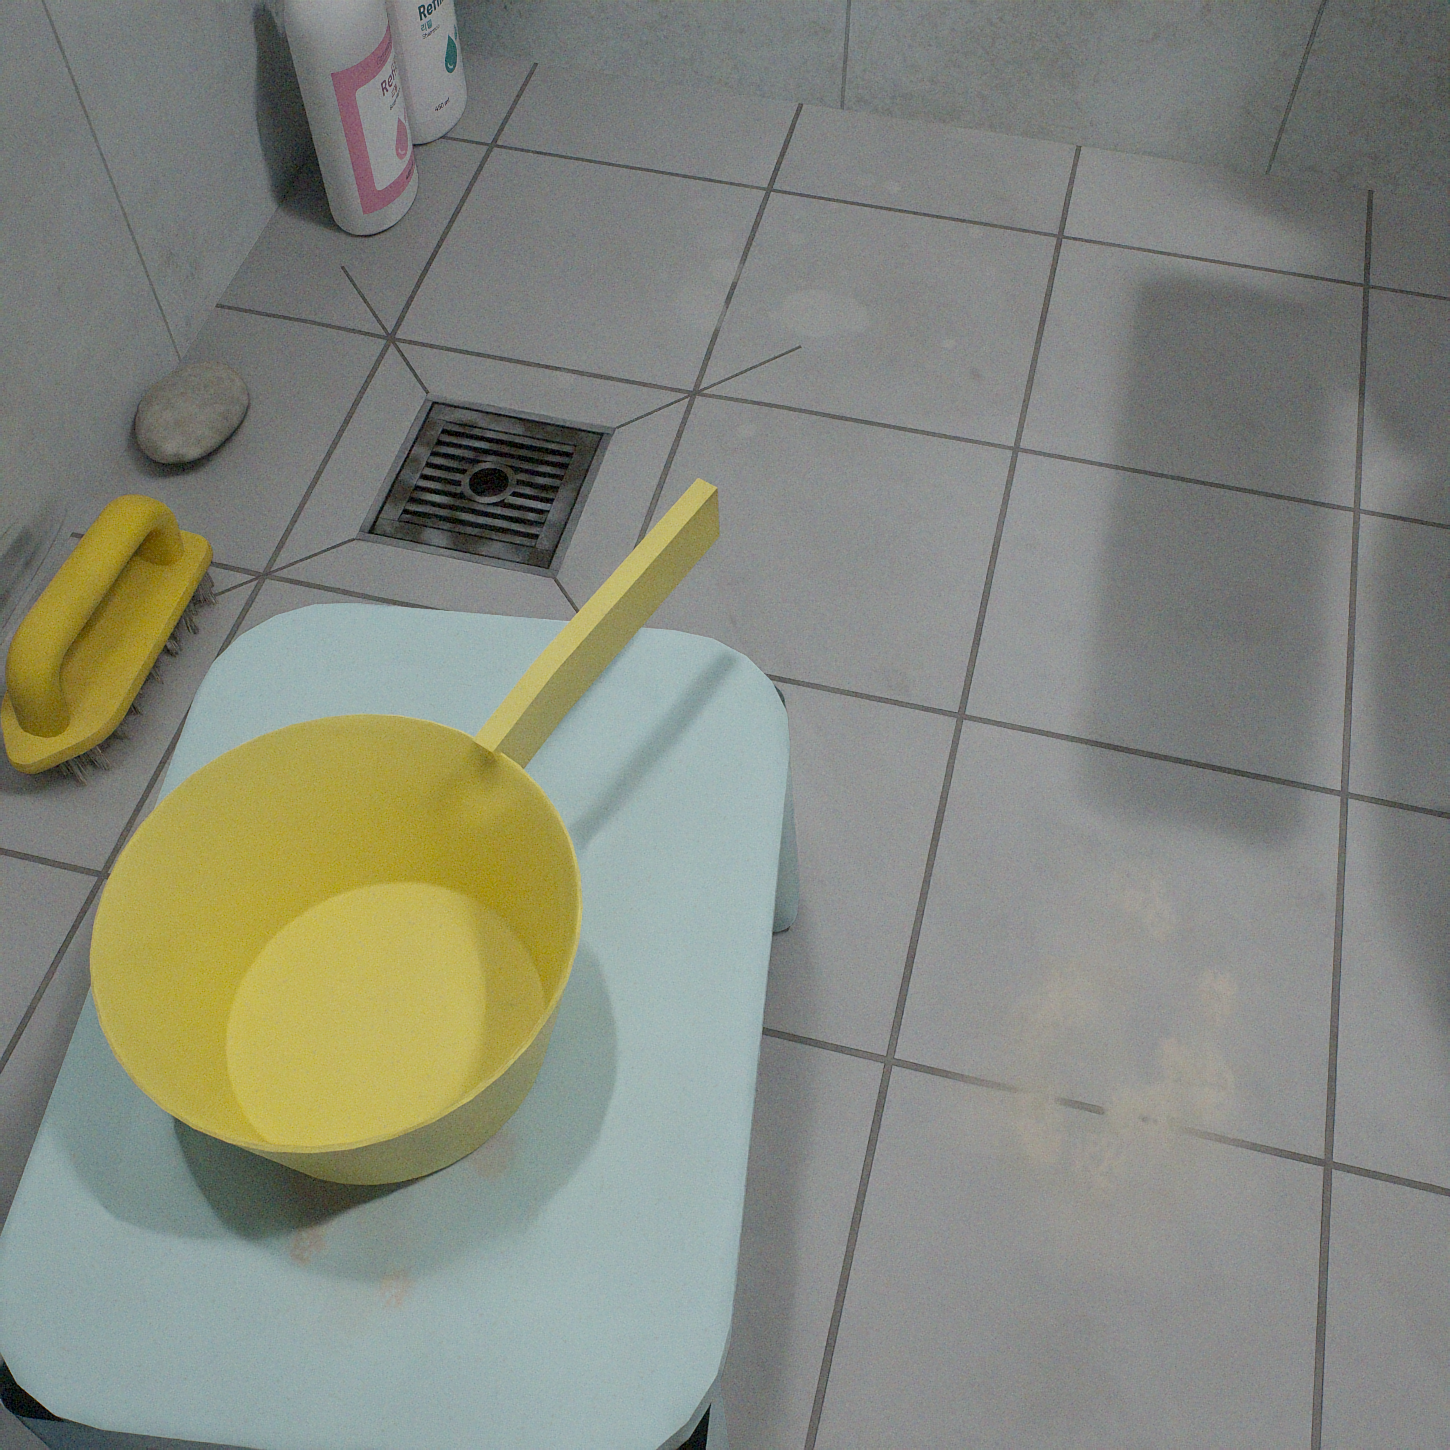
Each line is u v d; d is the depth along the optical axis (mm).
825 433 966
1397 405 978
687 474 949
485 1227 497
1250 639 878
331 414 977
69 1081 522
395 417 977
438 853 545
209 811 501
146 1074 445
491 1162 508
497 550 919
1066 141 1120
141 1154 510
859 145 1121
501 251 1059
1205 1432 652
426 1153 467
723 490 941
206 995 517
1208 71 1052
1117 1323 676
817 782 827
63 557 912
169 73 924
